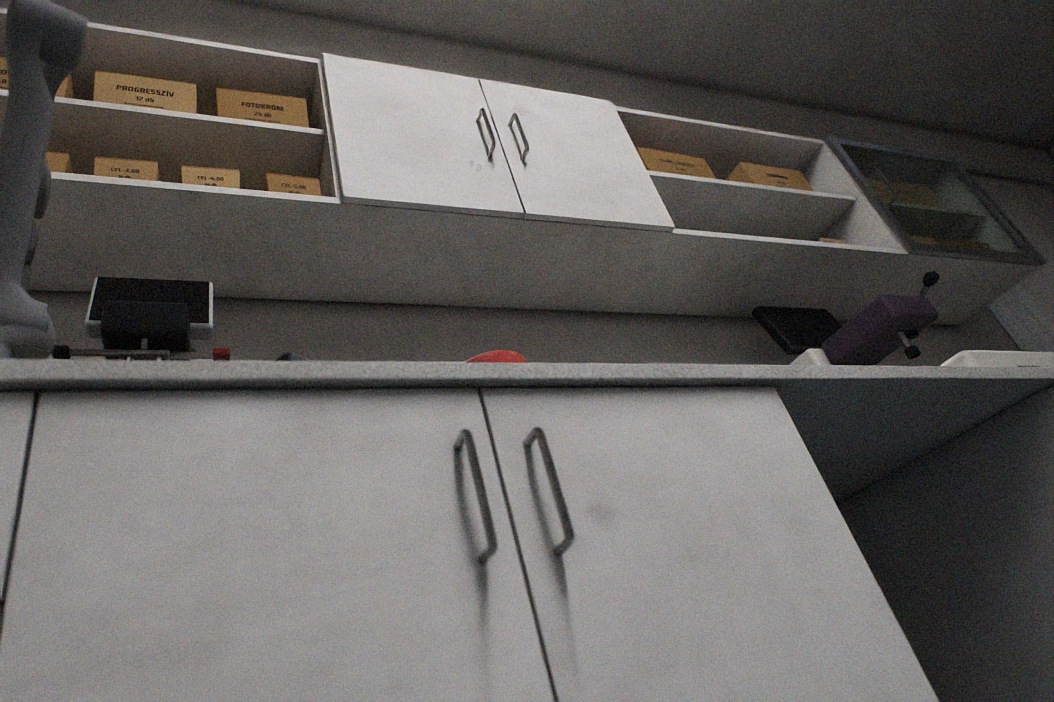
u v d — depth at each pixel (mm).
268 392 703
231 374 685
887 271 1943
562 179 1575
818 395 1004
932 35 2844
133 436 635
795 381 947
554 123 1704
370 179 1377
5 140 735
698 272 1768
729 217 1978
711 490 801
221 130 1419
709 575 733
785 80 2895
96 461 612
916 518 1381
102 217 1254
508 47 2516
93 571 560
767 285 1884
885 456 1320
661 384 875
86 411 635
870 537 1479
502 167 1533
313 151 1507
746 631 707
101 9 1964
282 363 710
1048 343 2446
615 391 847
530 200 1493
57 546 563
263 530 620
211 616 566
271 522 626
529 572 673
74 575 554
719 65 2765
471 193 1447
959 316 2271
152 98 1417
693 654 674
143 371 659
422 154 1475
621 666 645
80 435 621
